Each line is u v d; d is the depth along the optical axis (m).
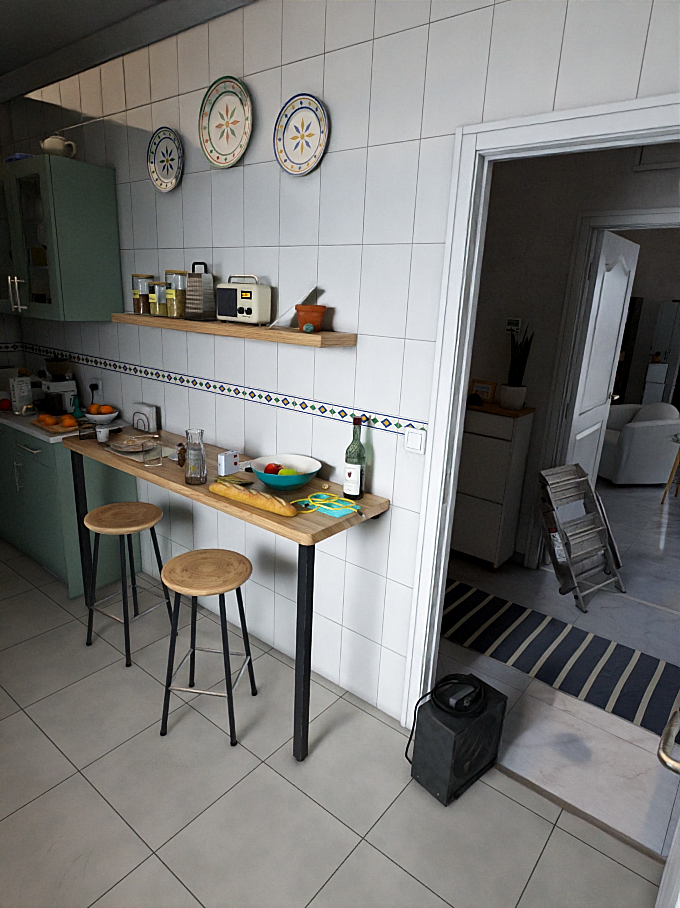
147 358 2.835
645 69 1.313
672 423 5.044
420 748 1.905
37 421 2.925
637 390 6.562
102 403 3.208
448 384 1.785
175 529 2.985
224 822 1.769
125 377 3.000
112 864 1.625
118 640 2.648
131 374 2.956
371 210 1.850
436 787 1.872
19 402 3.172
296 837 1.732
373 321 1.932
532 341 3.277
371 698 2.301
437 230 1.718
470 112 1.586
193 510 2.843
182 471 2.234
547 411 3.291
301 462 2.212
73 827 1.730
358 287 1.943
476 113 1.576
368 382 1.996
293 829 1.757
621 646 2.776
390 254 1.838
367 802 1.863
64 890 1.550
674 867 1.078
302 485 2.057
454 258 1.689
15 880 1.570
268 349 2.279
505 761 2.055
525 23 1.454
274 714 2.231
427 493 1.912
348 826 1.776
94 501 2.959
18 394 3.159
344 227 1.931
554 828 1.802
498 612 3.028
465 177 1.620
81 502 2.718
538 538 3.481
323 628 2.402
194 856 1.659
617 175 2.844
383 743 2.112
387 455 2.007
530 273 3.209
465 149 1.604
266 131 2.063
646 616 3.068
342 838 1.735
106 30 2.415
